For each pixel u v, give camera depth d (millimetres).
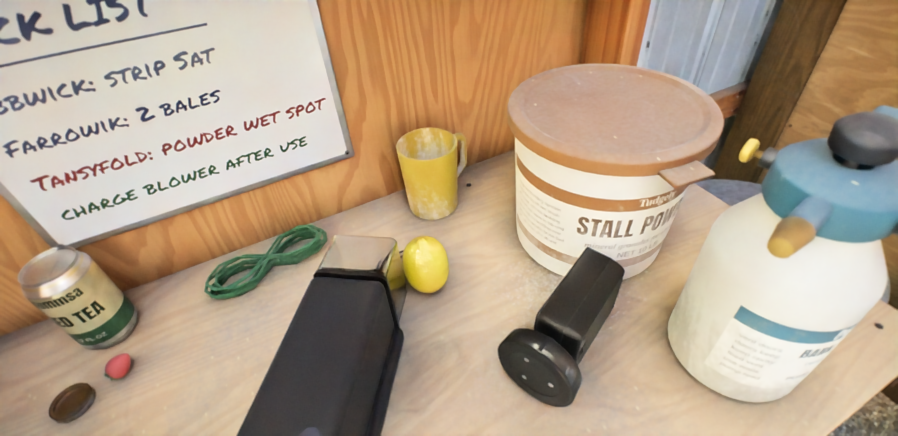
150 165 494
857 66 1008
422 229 619
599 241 469
